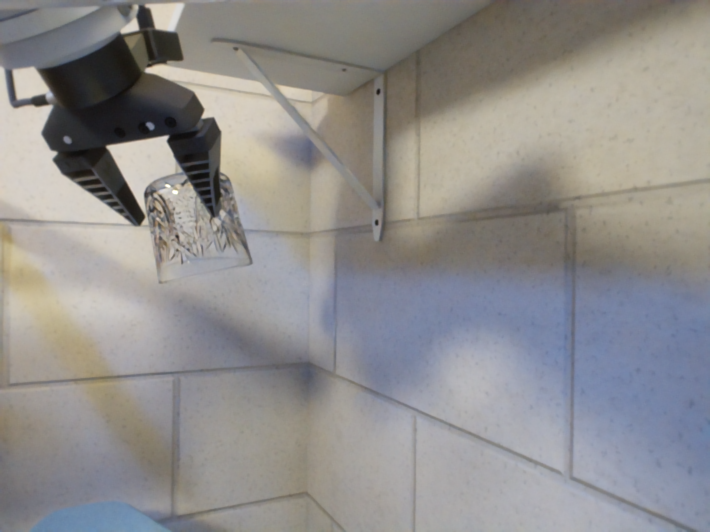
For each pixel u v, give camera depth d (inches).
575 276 15.34
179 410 29.75
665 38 13.04
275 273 32.17
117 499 28.37
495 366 18.25
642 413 13.47
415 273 22.66
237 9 19.17
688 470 12.44
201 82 30.11
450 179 20.58
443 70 21.05
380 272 25.31
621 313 14.02
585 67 15.11
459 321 20.01
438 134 21.30
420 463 22.19
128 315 28.53
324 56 23.35
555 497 15.90
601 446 14.52
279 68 24.84
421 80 22.41
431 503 21.47
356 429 27.33
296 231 32.75
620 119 14.11
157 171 29.11
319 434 31.52
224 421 30.88
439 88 21.27
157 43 16.38
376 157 25.44
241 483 31.37
